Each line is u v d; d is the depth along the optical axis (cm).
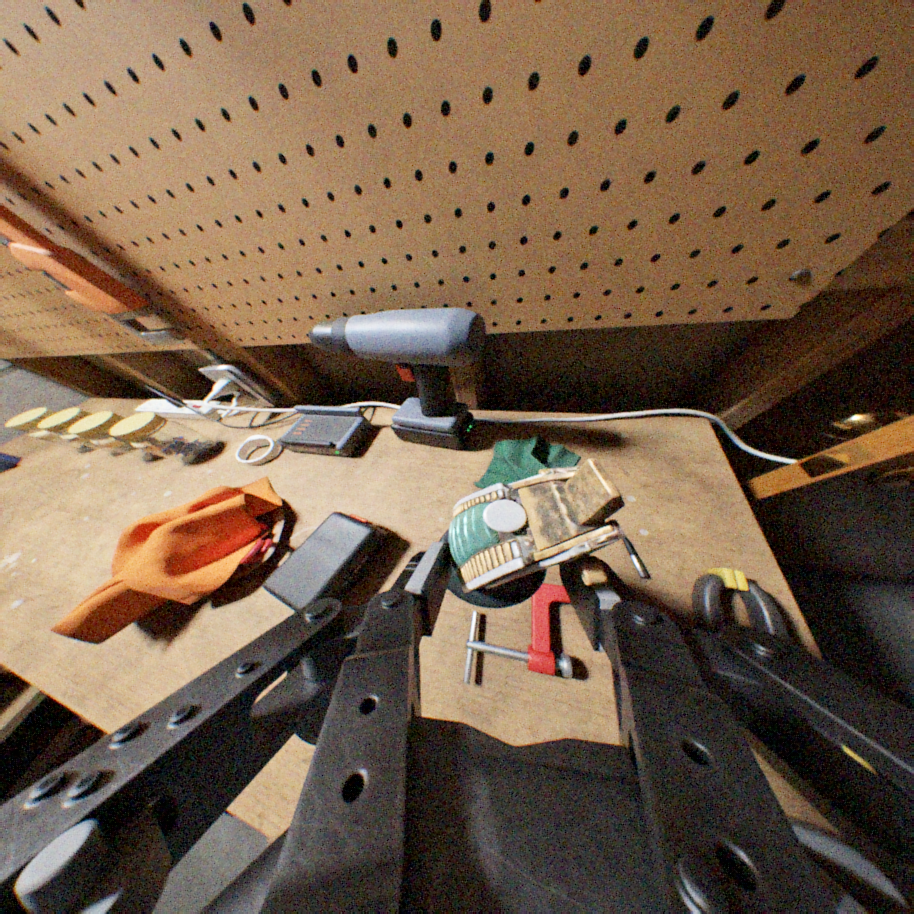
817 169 14.3
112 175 21.1
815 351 25.8
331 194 19.5
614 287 21.6
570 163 15.8
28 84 17.2
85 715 24.3
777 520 40.0
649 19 11.5
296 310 30.2
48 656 28.5
